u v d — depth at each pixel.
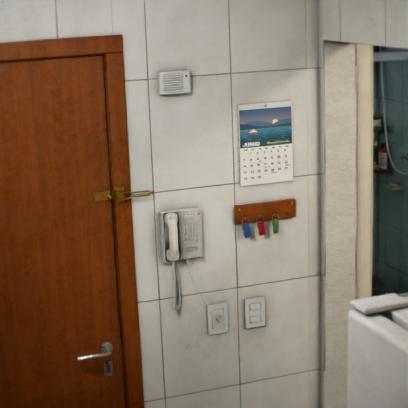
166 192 3.162
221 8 3.082
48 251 3.062
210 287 3.301
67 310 3.132
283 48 3.193
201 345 3.342
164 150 3.125
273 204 3.298
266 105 3.199
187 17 3.048
